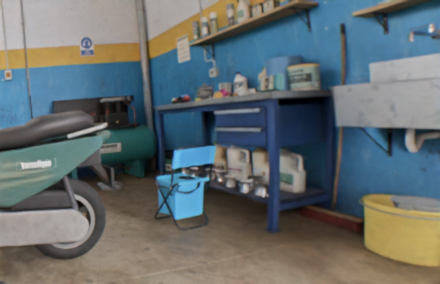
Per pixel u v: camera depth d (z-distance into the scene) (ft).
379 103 3.527
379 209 3.738
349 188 5.134
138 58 13.171
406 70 3.850
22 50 12.706
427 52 3.553
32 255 5.695
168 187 6.342
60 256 5.135
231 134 6.287
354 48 4.698
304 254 4.289
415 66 3.717
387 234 3.626
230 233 5.587
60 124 4.568
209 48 9.071
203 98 8.089
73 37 12.843
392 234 3.554
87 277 4.657
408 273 3.171
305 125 5.369
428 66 3.557
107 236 6.253
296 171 5.671
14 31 12.606
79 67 12.978
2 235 4.674
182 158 5.876
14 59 12.710
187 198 6.177
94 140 4.620
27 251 5.904
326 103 5.315
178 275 4.361
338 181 5.377
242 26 7.010
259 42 7.089
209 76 9.265
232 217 6.418
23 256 5.687
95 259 5.254
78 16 12.781
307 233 4.995
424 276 3.049
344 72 4.869
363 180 4.826
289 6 5.461
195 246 5.255
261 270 4.096
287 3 5.453
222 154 8.181
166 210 6.576
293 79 5.438
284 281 3.703
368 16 4.223
